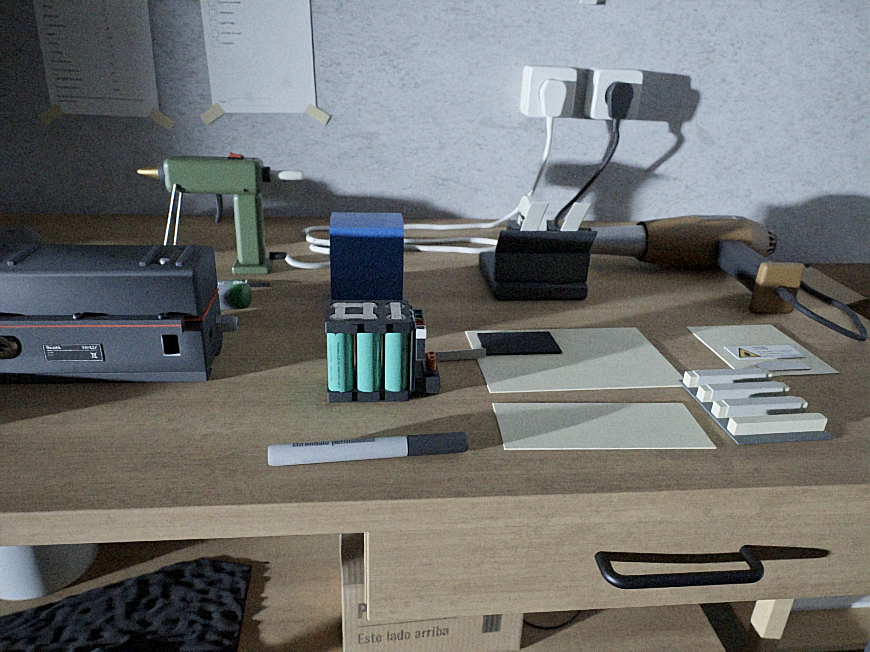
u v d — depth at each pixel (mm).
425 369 576
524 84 1009
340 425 532
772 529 540
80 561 1099
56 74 951
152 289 544
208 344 579
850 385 628
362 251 720
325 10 954
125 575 1113
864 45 1051
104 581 1099
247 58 968
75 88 961
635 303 791
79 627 1010
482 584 532
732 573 515
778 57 1045
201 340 567
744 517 491
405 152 1047
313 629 1031
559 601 549
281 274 829
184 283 544
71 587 1085
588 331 711
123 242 915
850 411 585
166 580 1099
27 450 486
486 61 1004
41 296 537
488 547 517
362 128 1025
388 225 722
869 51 1055
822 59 1053
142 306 549
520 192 1092
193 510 438
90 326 541
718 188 1124
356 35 971
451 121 1035
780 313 782
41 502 436
